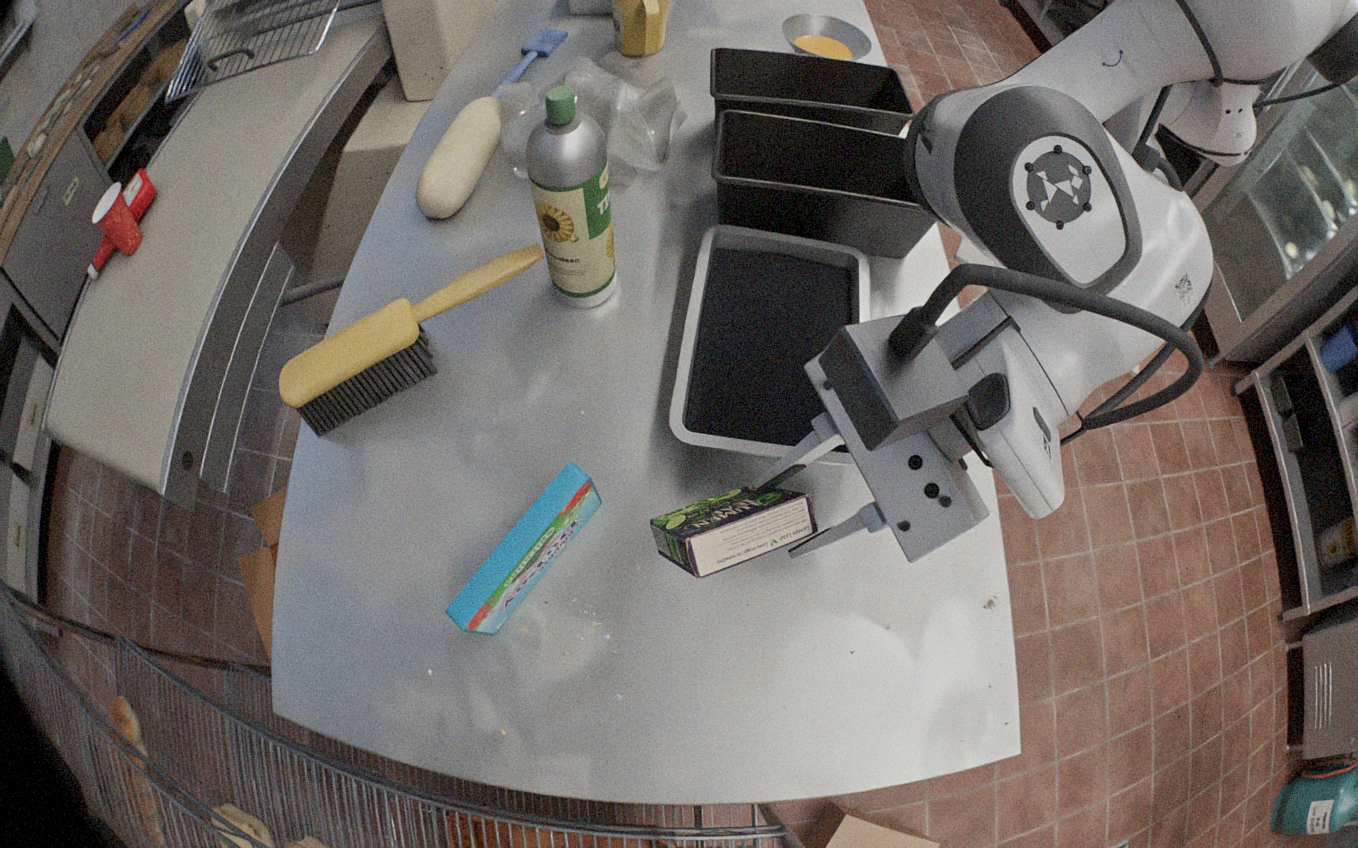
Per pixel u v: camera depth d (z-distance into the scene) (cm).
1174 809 96.7
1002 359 26.5
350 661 32.2
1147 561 141.2
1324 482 148.3
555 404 47.9
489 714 33.6
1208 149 53.6
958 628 43.5
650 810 93.0
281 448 113.6
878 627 42.8
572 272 47.7
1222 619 132.7
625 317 53.4
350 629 33.6
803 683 39.6
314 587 34.3
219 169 51.4
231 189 50.1
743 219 56.8
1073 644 126.0
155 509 87.4
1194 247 23.6
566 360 50.1
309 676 30.0
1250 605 136.0
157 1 92.0
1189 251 23.7
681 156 65.4
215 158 52.3
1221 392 182.4
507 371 48.5
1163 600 134.9
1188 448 165.2
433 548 39.3
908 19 277.1
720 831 47.9
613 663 38.1
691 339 48.8
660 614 40.8
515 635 37.5
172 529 87.7
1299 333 159.2
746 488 39.7
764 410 48.4
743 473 47.9
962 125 23.9
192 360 37.8
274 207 52.1
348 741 28.2
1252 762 102.6
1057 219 22.7
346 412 42.1
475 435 45.0
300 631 31.8
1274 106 132.5
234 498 101.6
